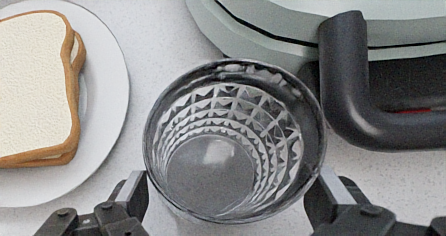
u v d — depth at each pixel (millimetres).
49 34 227
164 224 229
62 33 225
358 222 95
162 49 245
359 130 138
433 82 158
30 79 227
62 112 217
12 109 228
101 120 236
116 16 258
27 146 221
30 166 244
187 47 240
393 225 93
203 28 211
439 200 189
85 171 233
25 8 264
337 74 140
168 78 241
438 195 189
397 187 195
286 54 178
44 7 259
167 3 248
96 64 242
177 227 227
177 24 244
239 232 216
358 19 138
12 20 238
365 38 139
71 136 213
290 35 163
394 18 136
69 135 213
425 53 159
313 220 129
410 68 161
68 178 237
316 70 173
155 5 250
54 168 242
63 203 252
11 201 247
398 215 193
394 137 133
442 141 130
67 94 218
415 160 194
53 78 222
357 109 136
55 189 238
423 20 135
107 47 240
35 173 247
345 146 205
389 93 163
